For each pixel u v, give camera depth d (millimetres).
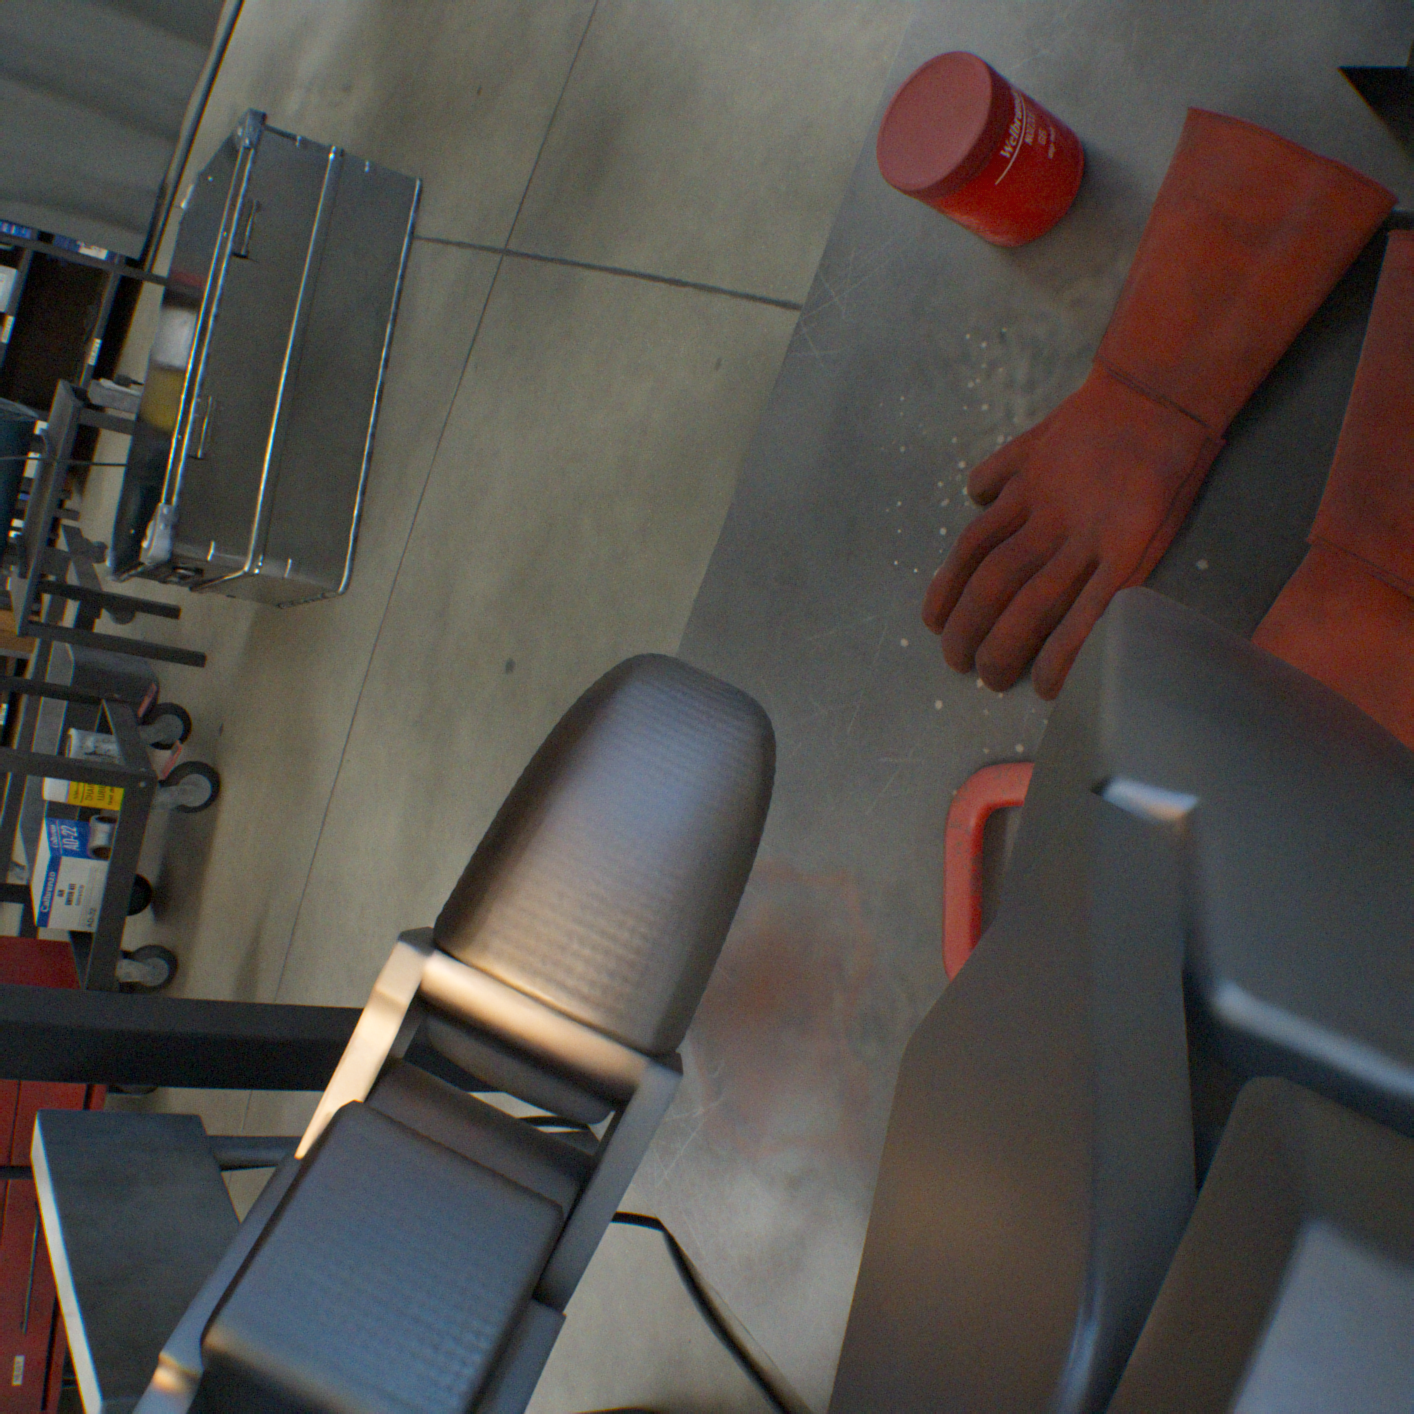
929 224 800
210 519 1970
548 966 100
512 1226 91
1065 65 717
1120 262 669
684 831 103
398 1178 91
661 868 102
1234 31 616
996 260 747
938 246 790
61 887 2627
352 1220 87
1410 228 525
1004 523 690
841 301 862
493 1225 90
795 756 832
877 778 769
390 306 2155
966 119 658
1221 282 585
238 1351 78
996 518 692
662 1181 873
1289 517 568
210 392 1963
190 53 3053
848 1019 756
